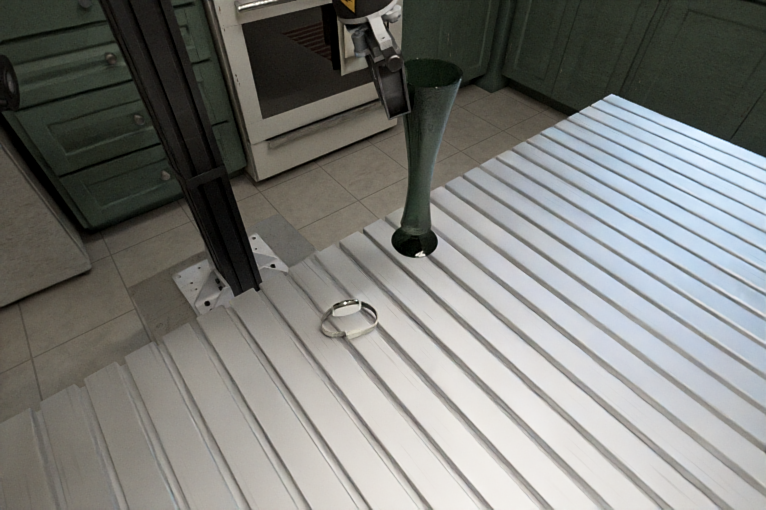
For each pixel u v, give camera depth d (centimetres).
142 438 43.0
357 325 52.3
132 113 138.5
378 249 62.7
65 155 133.8
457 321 54.2
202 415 44.7
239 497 40.5
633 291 57.2
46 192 140.8
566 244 62.5
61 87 122.8
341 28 156.8
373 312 52.7
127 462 41.4
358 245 61.5
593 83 198.7
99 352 130.5
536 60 216.6
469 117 226.9
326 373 48.3
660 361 49.3
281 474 41.9
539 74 219.4
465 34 210.4
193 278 88.6
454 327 52.2
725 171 74.4
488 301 54.9
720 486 40.4
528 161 75.9
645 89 181.9
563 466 42.3
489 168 74.4
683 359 49.5
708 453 42.4
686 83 169.0
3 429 43.5
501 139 212.7
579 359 49.4
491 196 70.3
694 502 39.5
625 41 179.9
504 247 61.5
